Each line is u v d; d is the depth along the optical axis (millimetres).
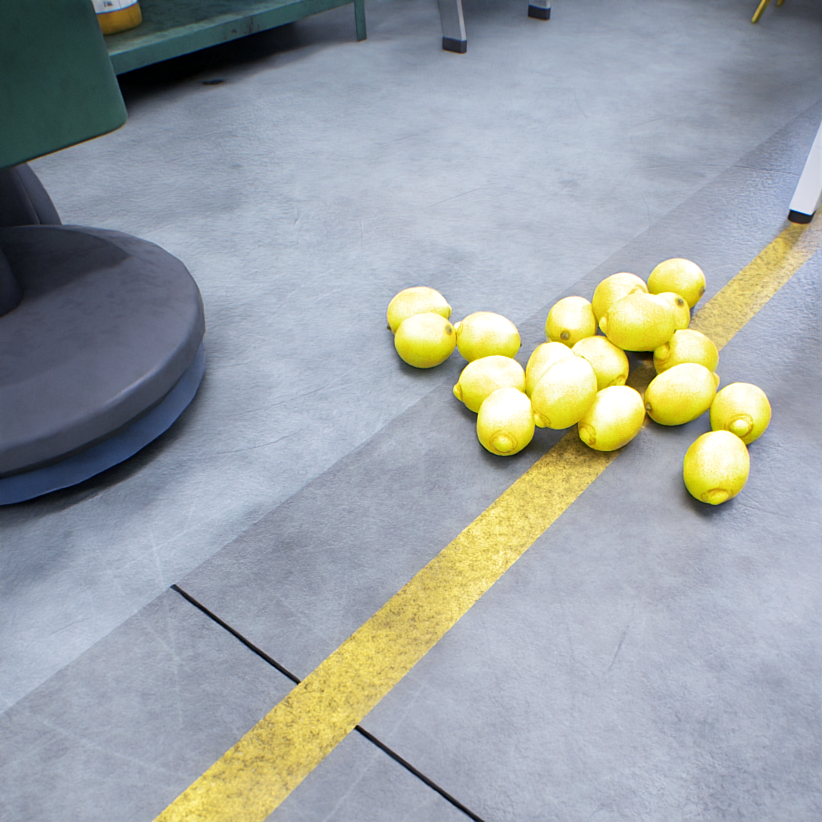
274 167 1423
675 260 1046
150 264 906
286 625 723
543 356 879
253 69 1796
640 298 884
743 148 1490
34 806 604
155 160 1443
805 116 1605
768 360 1014
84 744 640
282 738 644
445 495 841
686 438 907
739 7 2168
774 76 1774
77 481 800
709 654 702
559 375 816
